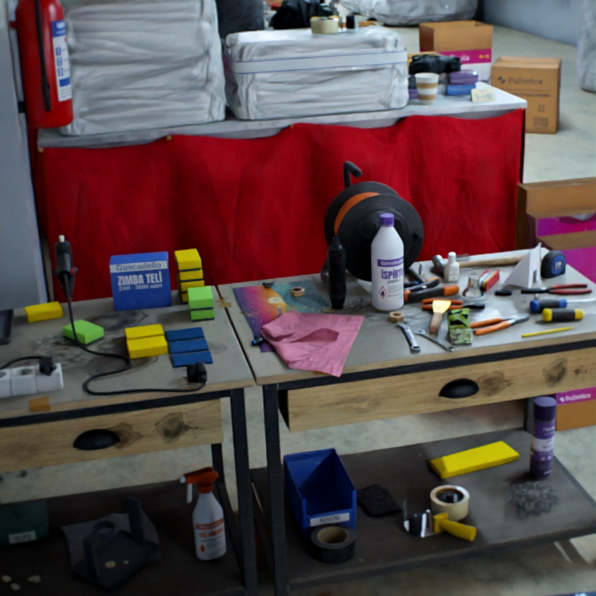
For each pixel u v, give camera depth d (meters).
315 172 3.763
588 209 3.468
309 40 3.642
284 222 3.802
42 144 3.529
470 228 3.967
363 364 2.301
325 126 3.704
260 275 3.839
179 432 2.286
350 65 3.689
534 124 7.550
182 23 3.525
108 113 3.578
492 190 3.939
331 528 2.626
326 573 2.521
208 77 3.618
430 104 3.850
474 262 2.829
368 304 2.623
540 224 3.390
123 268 2.604
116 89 3.548
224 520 2.756
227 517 2.790
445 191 3.885
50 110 3.162
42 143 3.527
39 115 3.181
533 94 7.468
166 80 3.577
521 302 2.596
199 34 3.550
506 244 4.051
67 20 3.428
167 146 3.610
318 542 2.564
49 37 3.100
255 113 3.685
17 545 2.670
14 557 2.619
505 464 2.966
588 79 8.999
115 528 2.512
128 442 2.268
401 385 2.372
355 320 2.525
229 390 2.275
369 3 14.589
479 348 2.355
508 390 2.445
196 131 3.636
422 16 13.767
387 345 2.383
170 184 3.666
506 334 2.414
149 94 3.580
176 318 2.585
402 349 2.359
